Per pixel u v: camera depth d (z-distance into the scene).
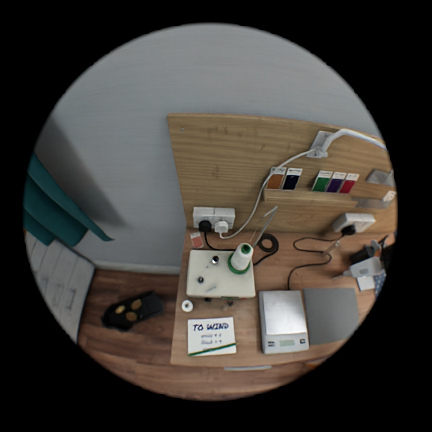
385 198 0.488
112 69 0.274
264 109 0.341
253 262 0.627
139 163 0.474
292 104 0.326
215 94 0.321
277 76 0.285
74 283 1.102
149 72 0.285
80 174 0.511
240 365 0.437
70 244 0.654
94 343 1.095
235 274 0.531
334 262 0.625
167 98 0.328
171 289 1.383
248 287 0.508
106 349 1.082
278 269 0.612
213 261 0.537
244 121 0.328
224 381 1.003
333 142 0.349
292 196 0.452
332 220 0.618
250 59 0.264
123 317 1.229
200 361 0.443
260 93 0.314
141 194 0.590
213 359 0.447
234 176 0.453
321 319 0.503
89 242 0.991
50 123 0.352
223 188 0.493
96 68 0.265
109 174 0.511
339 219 0.597
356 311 0.506
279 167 0.402
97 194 0.596
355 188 0.465
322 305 0.530
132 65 0.272
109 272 1.444
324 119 0.344
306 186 0.473
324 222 0.631
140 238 0.898
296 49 0.237
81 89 0.297
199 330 0.490
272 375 1.015
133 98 0.326
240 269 0.514
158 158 0.459
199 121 0.331
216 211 0.565
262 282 0.584
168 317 1.256
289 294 0.528
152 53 0.257
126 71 0.280
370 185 0.449
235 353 0.457
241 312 0.527
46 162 0.462
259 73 0.283
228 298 0.520
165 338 1.167
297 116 0.347
